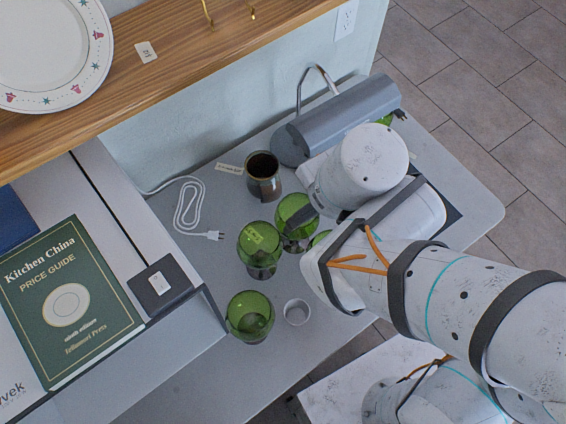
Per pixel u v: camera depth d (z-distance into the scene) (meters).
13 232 0.715
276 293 1.098
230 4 0.769
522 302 0.366
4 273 0.671
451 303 0.416
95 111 0.671
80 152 0.793
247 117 1.241
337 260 0.552
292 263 1.130
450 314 0.414
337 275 0.564
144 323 0.667
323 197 0.711
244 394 1.000
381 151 0.604
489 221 1.185
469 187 1.228
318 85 1.345
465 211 1.197
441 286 0.432
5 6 0.564
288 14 0.760
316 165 0.740
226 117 1.180
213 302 0.786
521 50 2.432
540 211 2.024
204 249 1.144
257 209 1.193
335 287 0.564
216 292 1.097
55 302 0.653
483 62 2.393
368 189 0.603
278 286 1.105
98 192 0.753
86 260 0.681
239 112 1.199
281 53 1.116
